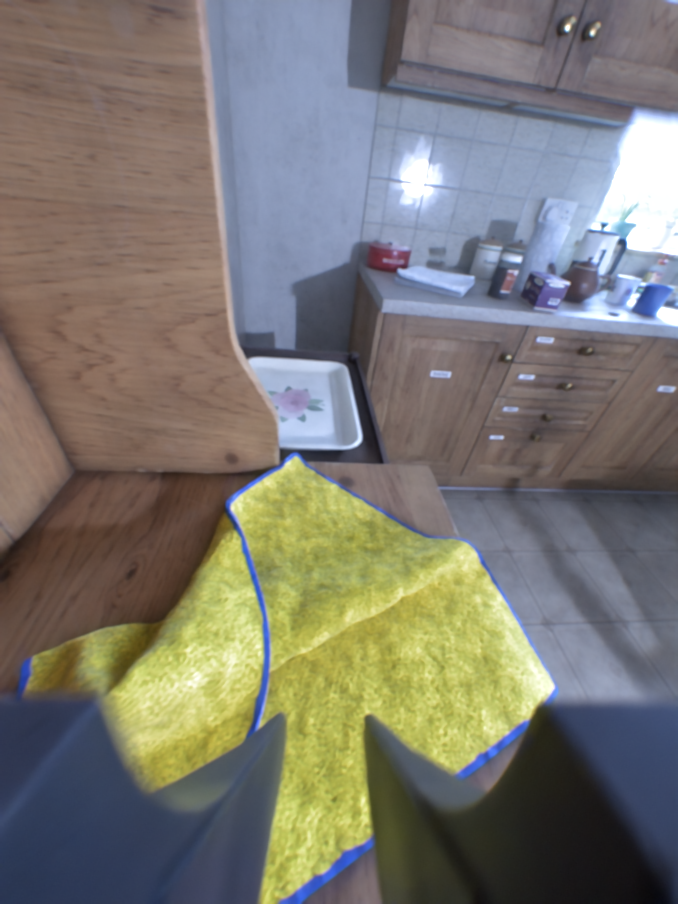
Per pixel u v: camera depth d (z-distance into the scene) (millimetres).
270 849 173
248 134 1217
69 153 214
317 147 1253
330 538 335
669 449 1548
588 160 1333
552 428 1415
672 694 1061
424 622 279
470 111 1218
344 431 776
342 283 1554
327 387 933
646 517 1690
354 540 336
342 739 215
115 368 304
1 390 276
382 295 1025
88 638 234
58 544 303
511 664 260
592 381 1290
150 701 186
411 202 1374
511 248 1381
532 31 906
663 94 1000
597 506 1715
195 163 221
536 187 1375
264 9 1044
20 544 299
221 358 306
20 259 247
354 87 1164
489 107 1216
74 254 248
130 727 182
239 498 350
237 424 352
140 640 237
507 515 1597
